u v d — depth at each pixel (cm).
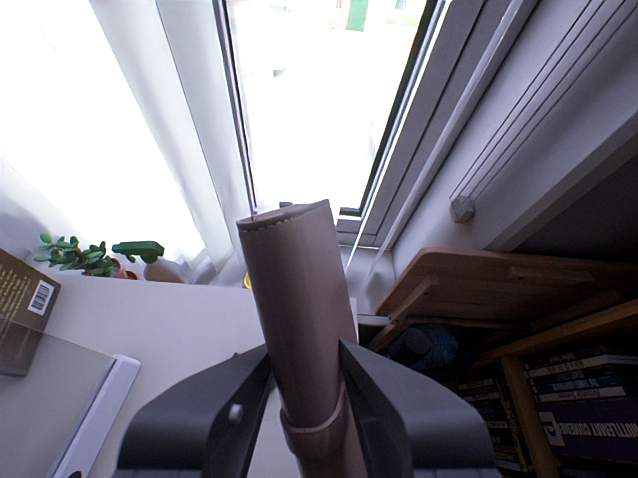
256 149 44.9
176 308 40.3
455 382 81.6
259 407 10.0
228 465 8.2
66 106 41.1
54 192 56.4
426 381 7.9
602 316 40.4
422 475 5.5
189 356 36.4
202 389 7.3
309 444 10.4
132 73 35.0
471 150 51.6
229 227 61.3
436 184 64.8
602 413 41.7
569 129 32.0
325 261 13.3
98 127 46.6
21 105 41.3
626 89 26.2
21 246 78.8
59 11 31.1
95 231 68.5
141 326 38.3
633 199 35.7
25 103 41.7
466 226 51.2
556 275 44.6
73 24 32.8
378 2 29.0
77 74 35.2
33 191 58.6
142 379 34.3
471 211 48.6
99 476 28.5
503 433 75.0
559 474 46.8
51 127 46.0
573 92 31.8
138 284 42.0
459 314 66.3
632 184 33.6
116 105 41.3
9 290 32.5
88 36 34.6
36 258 60.2
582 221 39.9
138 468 5.5
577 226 40.9
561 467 46.8
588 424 43.5
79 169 52.8
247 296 42.4
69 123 42.4
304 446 10.4
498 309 62.4
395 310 64.1
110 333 37.3
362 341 104.4
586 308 55.1
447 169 60.2
